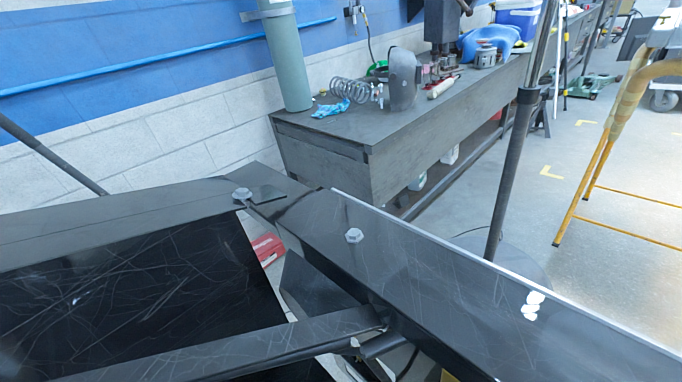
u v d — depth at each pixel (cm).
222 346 17.9
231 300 31.9
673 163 214.5
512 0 231.5
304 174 181.6
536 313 18.7
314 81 195.2
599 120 285.2
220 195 30.7
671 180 199.3
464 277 21.6
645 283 140.6
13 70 101.1
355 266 23.9
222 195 30.8
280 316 39.0
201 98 148.0
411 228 26.7
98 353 23.6
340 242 26.4
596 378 15.4
